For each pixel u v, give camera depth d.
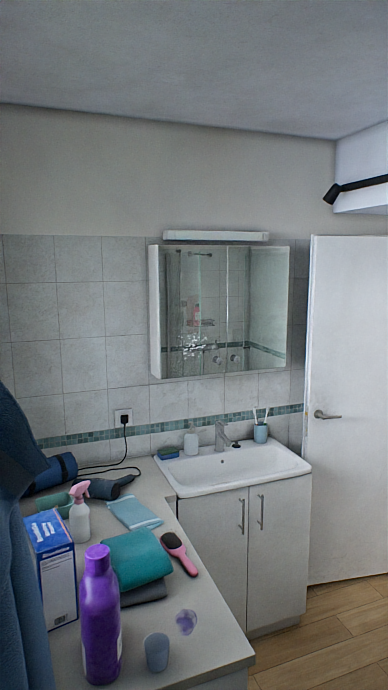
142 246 2.029
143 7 1.087
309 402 2.297
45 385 1.980
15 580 0.668
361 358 2.314
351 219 2.409
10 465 0.650
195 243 2.117
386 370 2.358
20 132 1.776
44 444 2.022
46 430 2.015
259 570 2.073
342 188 2.229
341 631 2.240
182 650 1.101
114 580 1.047
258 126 2.051
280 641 2.182
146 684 1.013
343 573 2.540
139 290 2.058
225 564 1.997
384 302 2.283
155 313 1.991
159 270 1.918
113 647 1.000
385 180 1.977
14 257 1.846
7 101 1.722
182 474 2.162
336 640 2.187
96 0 1.057
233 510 1.962
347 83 1.557
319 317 2.222
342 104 1.766
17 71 1.451
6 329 1.882
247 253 2.053
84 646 1.000
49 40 1.248
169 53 1.328
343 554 2.516
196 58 1.361
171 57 1.354
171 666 1.057
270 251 2.094
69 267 1.931
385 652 2.119
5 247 1.827
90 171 1.895
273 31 1.203
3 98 1.690
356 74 1.482
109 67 1.423
